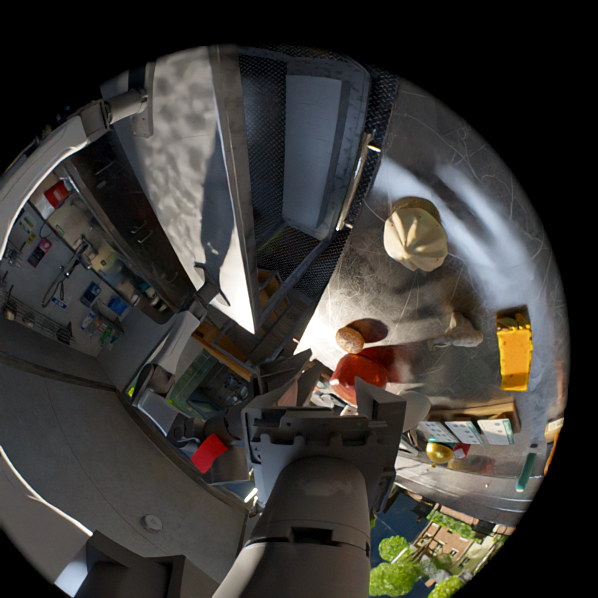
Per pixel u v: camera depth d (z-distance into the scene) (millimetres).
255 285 548
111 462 901
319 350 373
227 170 195
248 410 125
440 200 54
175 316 1874
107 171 476
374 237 117
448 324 119
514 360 53
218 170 200
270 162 776
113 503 620
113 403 1506
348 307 213
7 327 539
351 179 154
